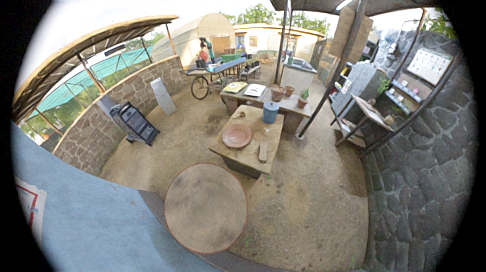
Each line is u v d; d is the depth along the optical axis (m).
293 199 0.838
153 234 0.303
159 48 2.961
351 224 0.497
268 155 0.598
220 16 2.418
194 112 1.830
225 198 0.367
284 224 0.685
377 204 0.419
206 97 2.208
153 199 0.666
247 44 6.035
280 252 0.504
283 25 0.774
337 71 0.524
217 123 1.588
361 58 0.903
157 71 1.783
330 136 1.354
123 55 2.197
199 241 0.221
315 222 0.639
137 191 0.572
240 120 0.808
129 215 0.279
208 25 2.301
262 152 0.568
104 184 0.258
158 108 2.116
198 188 0.391
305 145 1.265
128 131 1.030
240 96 1.226
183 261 0.244
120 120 0.771
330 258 0.332
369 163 0.793
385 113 0.600
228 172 0.394
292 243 0.547
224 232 0.258
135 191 0.545
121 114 0.718
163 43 2.729
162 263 0.156
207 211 0.328
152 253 0.175
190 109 1.912
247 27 4.778
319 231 0.567
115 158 1.068
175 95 2.524
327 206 0.720
